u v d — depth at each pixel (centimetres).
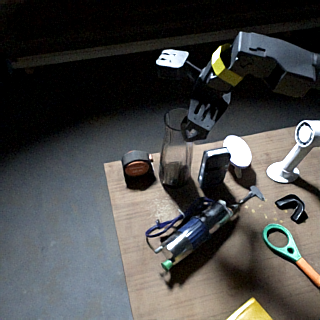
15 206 155.7
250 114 196.5
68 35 170.1
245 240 67.1
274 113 197.2
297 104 202.4
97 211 154.0
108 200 157.9
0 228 148.3
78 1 201.3
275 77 44.6
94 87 212.5
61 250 141.7
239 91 210.2
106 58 233.2
